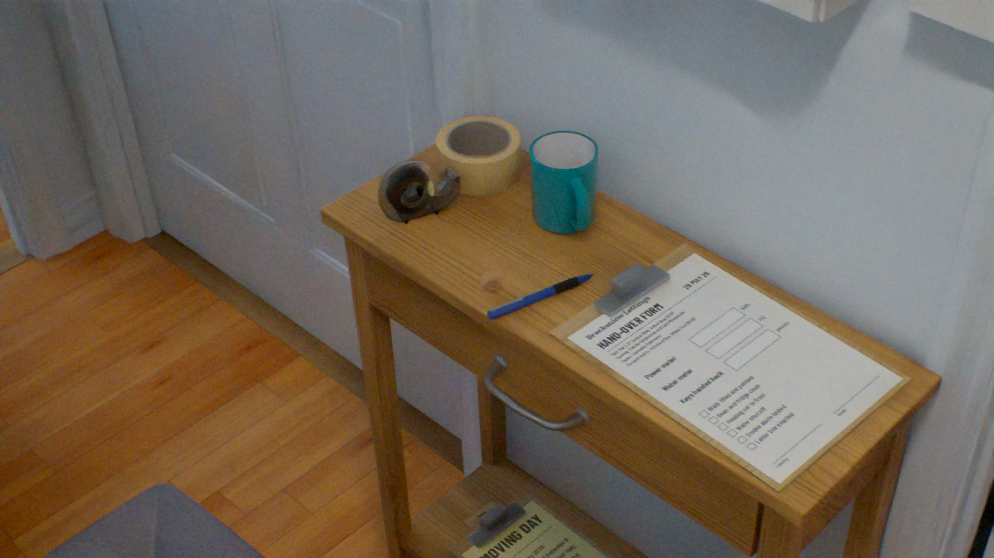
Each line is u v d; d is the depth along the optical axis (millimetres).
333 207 1644
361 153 2176
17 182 2674
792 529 1357
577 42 1595
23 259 2803
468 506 2096
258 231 2570
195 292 2741
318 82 2155
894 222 1405
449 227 1619
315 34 2089
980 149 1265
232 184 2549
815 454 1353
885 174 1381
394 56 1976
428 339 1649
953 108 1283
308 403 2515
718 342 1471
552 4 1591
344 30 2029
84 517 2303
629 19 1517
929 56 1272
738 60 1437
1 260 2799
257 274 2671
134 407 2498
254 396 2525
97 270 2786
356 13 1985
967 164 1305
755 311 1510
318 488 2362
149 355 2602
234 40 2273
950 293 1379
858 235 1449
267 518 2310
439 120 1852
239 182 2525
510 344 1526
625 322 1492
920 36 1267
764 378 1431
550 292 1522
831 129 1399
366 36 1998
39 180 2702
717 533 1437
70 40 2536
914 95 1306
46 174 2707
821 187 1450
